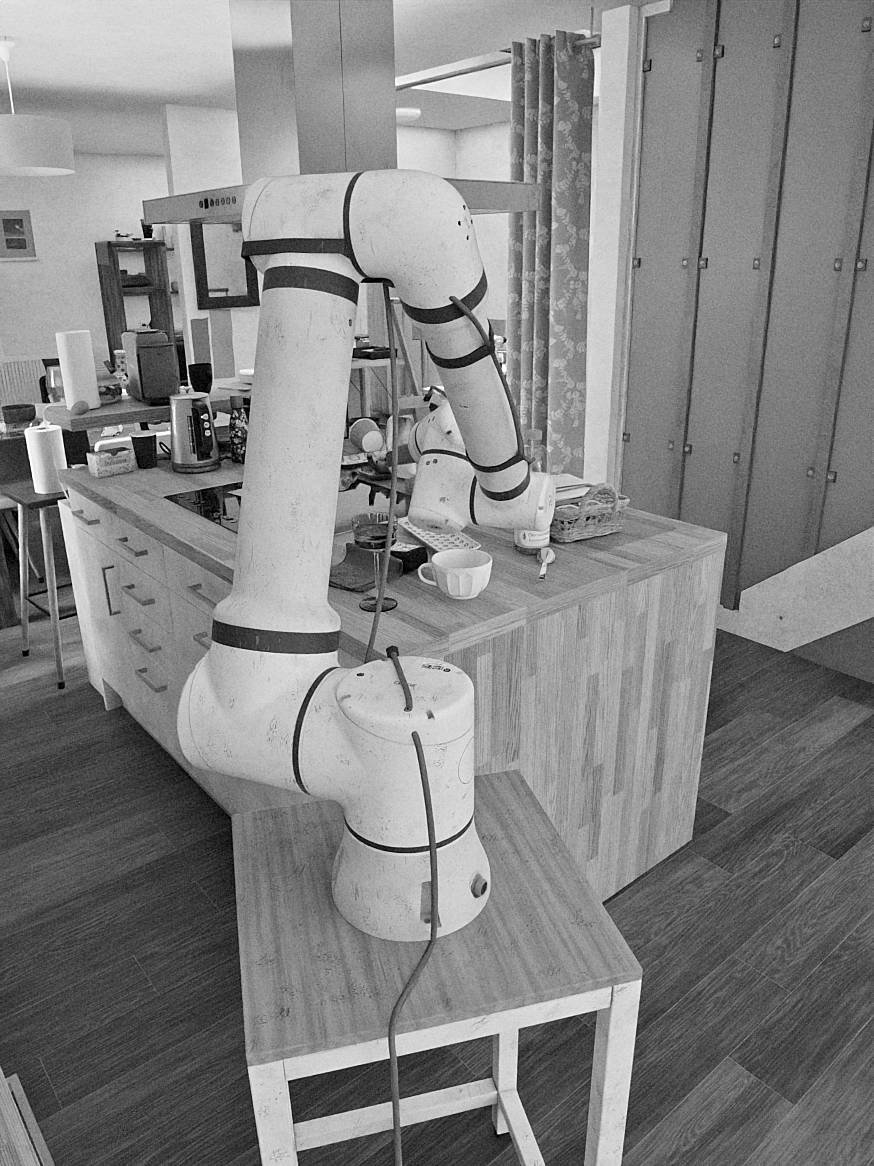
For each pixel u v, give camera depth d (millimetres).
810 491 3244
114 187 8416
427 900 1001
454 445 1479
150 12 3572
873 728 2908
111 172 8360
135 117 6235
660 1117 1599
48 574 3173
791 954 1973
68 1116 1611
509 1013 913
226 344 6484
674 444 3658
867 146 2772
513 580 1781
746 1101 1625
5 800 2588
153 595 2388
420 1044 896
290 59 1849
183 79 4960
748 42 3003
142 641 2469
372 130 2010
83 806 2558
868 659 3207
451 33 4051
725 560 3615
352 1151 1547
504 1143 1558
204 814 2518
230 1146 1557
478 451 1295
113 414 2724
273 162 1996
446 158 7287
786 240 3080
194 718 1020
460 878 1000
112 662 2886
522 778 1291
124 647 2732
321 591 1043
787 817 2460
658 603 1945
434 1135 1575
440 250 963
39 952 2009
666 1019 1812
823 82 2842
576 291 3895
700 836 2389
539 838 1157
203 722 1015
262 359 1010
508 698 1693
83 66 4529
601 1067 997
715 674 3305
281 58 1874
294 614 1003
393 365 1077
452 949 972
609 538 2032
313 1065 869
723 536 2049
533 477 1420
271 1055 848
